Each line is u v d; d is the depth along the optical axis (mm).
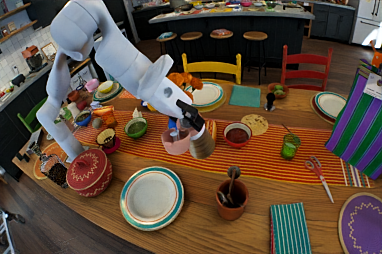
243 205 401
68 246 1137
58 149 938
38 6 1923
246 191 497
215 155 745
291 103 898
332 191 507
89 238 1195
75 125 1095
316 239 412
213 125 818
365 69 408
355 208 425
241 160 702
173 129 432
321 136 694
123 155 833
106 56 272
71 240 1179
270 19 2205
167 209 575
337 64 2508
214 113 947
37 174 807
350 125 508
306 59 1126
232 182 488
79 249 1121
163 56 302
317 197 512
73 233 1228
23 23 1963
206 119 919
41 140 1046
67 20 213
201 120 418
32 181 1718
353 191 475
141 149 841
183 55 1206
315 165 593
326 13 2937
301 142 699
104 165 681
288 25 2157
